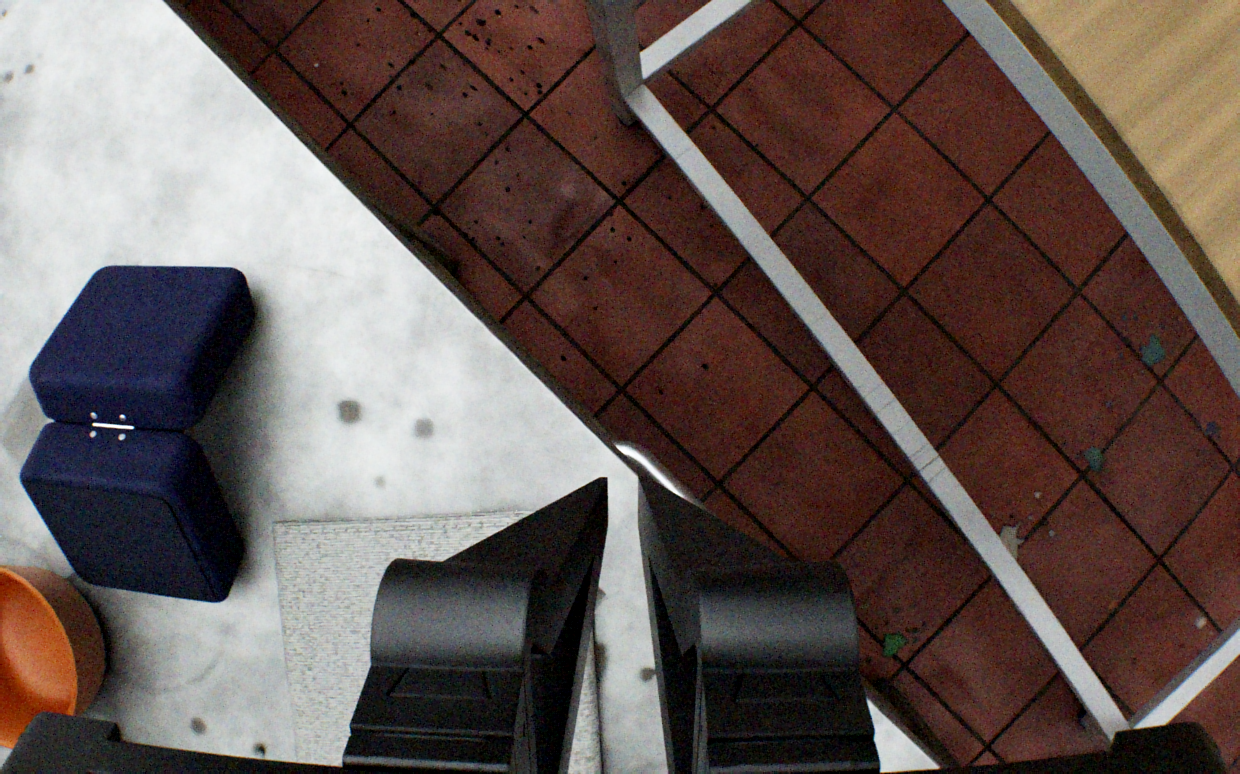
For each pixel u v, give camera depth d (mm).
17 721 299
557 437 311
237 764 111
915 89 1199
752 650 125
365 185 1244
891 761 299
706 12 1086
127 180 326
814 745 113
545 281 1222
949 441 1179
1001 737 1158
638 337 1211
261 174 322
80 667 287
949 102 1195
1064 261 1176
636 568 308
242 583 317
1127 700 1146
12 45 333
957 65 1196
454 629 127
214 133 324
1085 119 296
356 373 317
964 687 1165
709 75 1218
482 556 156
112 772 107
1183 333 1161
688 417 1203
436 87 1243
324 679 300
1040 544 1165
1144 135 282
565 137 1228
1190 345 1159
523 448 312
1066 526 1163
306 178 321
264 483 318
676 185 1215
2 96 332
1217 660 1011
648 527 184
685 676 166
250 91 324
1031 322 1177
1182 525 1151
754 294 1203
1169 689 1027
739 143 1212
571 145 1227
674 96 1220
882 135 1199
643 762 305
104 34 330
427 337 316
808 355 1196
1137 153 282
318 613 301
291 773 110
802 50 1211
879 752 300
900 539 1179
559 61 1232
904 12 1203
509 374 313
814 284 1199
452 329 315
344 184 320
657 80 1222
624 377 1211
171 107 326
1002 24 306
